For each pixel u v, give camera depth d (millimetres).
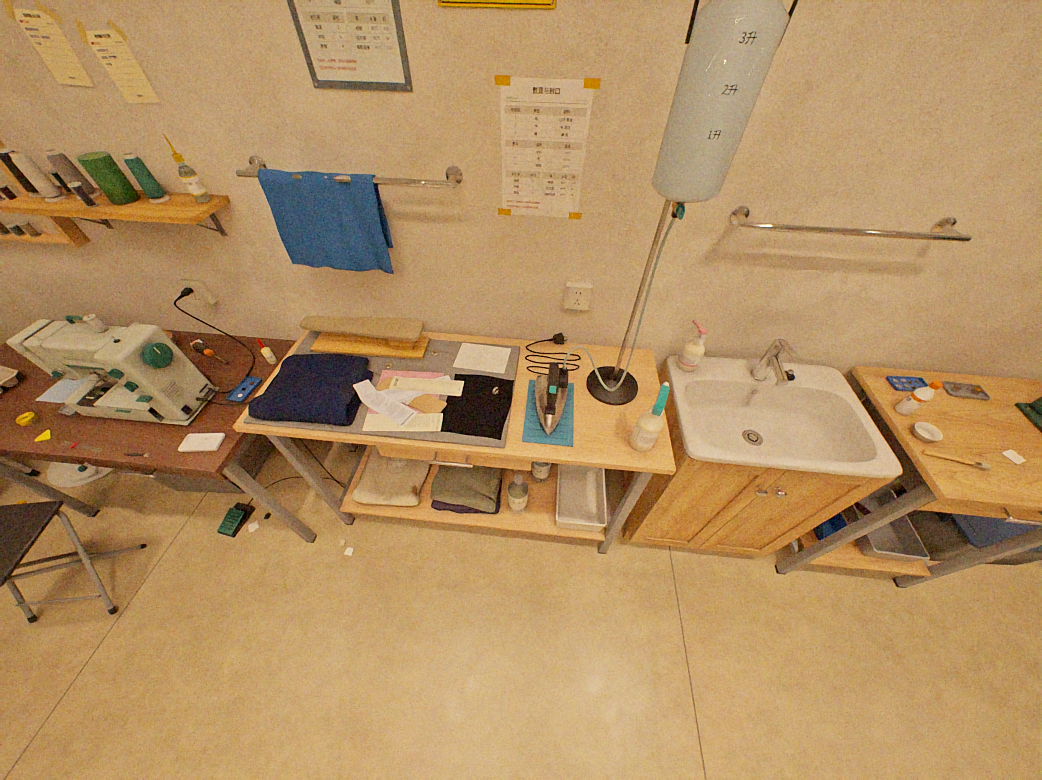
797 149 863
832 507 1215
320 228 1052
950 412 1159
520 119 876
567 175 956
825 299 1140
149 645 1446
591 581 1614
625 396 1168
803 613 1542
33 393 1301
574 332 1342
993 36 699
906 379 1247
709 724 1312
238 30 810
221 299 1404
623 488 1904
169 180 1079
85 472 1885
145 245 1257
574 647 1456
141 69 881
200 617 1510
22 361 1404
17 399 1283
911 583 1559
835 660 1437
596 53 776
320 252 1112
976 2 671
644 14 726
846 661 1436
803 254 1044
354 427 1083
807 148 860
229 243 1216
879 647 1467
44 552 1669
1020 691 1381
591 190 977
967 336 1184
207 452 1152
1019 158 832
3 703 1329
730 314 1216
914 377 1244
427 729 1295
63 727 1289
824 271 1074
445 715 1320
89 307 1514
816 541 1558
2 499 1830
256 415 1085
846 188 912
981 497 972
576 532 1572
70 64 888
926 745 1282
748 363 1309
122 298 1456
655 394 1196
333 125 928
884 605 1564
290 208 1013
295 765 1234
